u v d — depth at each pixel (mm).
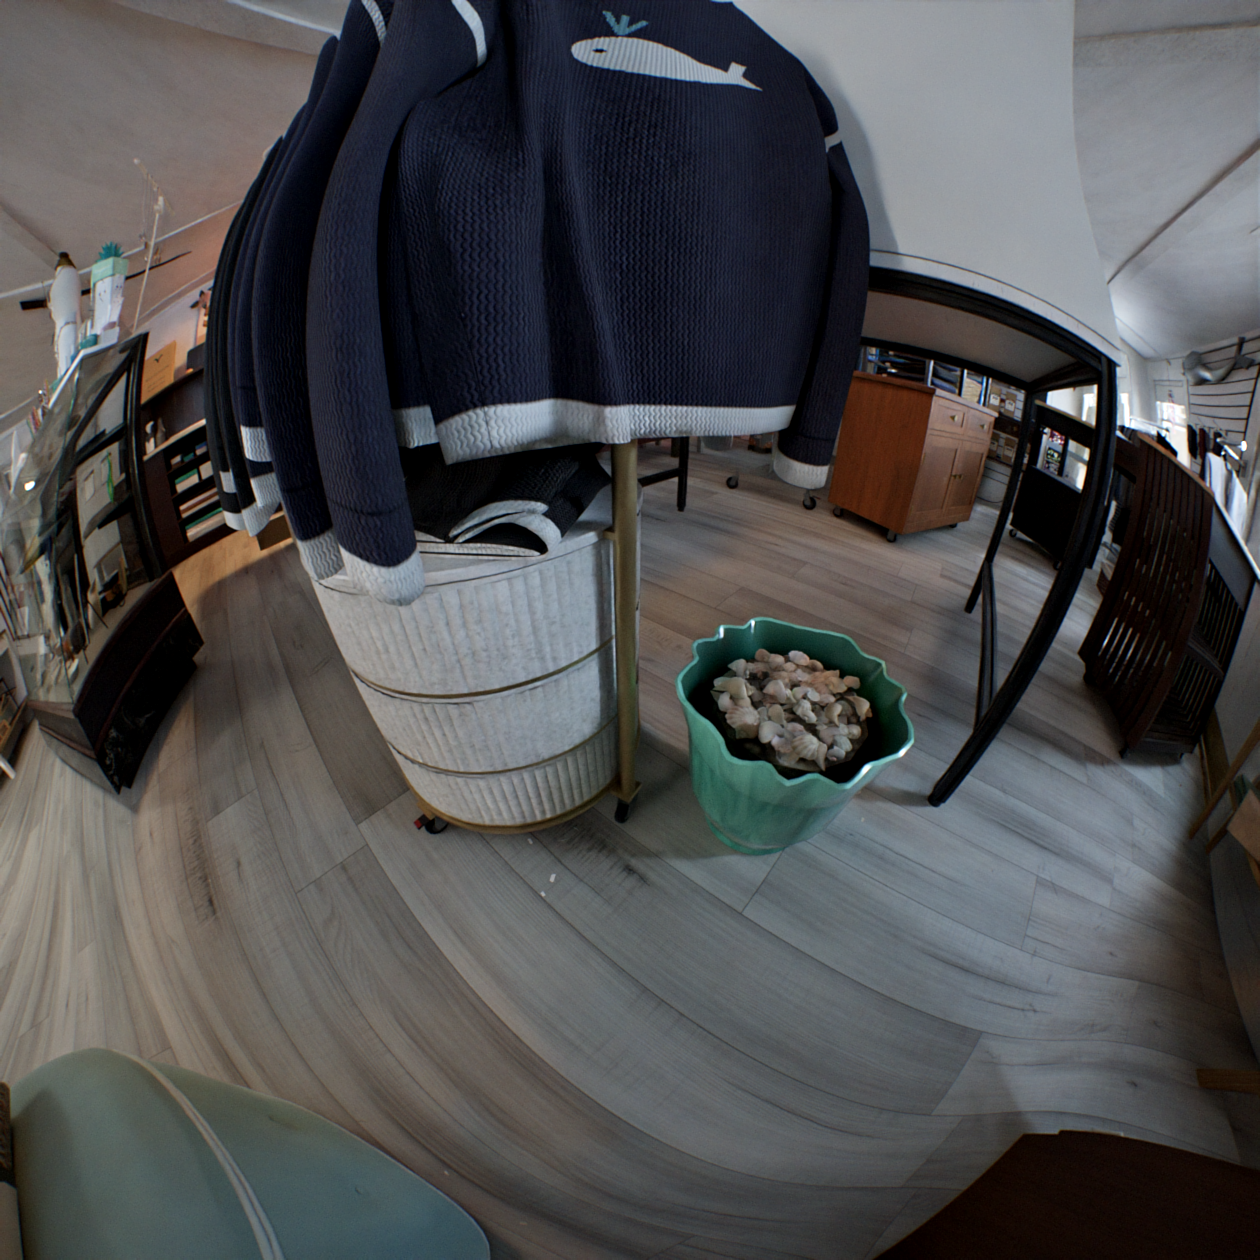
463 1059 369
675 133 163
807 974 481
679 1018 444
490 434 235
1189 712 526
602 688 543
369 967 457
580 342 242
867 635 1173
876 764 431
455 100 72
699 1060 390
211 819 592
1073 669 1021
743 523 1879
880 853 634
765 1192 151
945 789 672
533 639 430
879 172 247
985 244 229
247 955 390
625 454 365
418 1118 258
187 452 1612
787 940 530
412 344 224
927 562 1635
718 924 560
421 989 447
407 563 235
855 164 258
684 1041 415
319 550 234
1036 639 459
